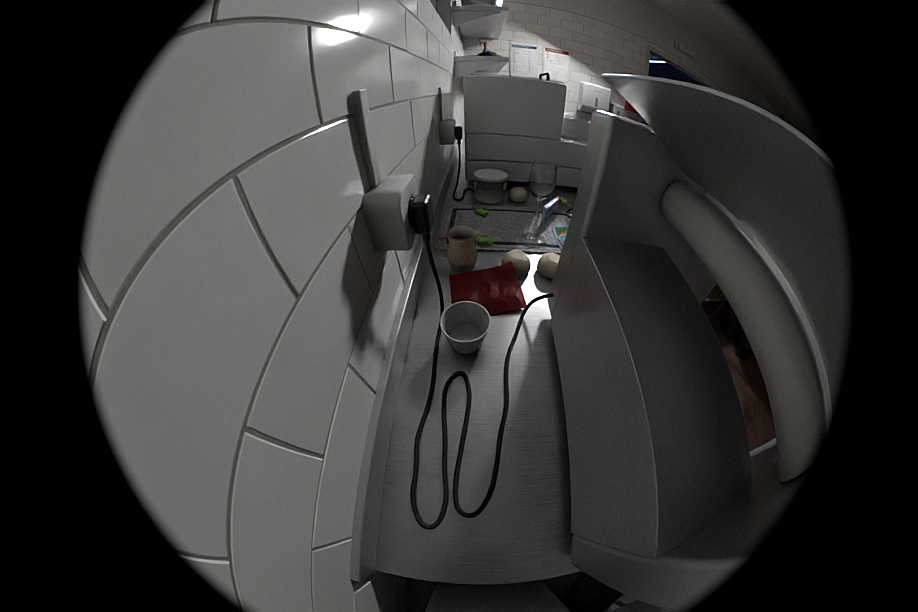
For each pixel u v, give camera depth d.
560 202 0.779
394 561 0.166
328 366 0.189
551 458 0.274
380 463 0.251
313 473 0.136
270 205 0.113
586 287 0.272
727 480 0.066
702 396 0.130
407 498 0.239
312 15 0.067
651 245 0.281
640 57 1.018
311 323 0.168
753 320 0.096
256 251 0.106
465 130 0.722
